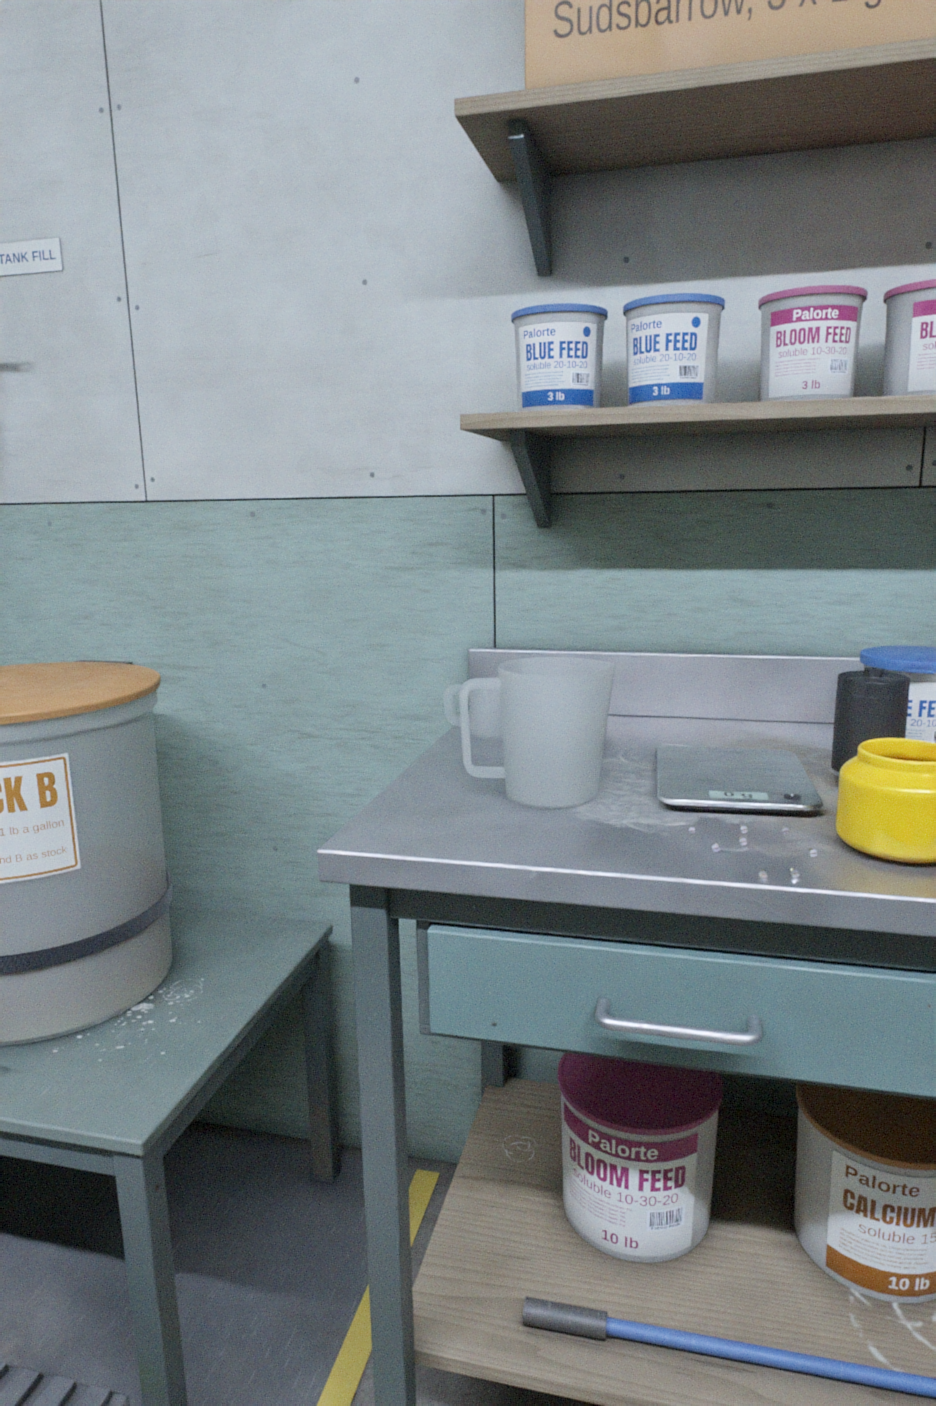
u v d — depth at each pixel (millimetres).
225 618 1567
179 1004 1324
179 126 1404
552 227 1306
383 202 1355
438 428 1408
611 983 875
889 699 988
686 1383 1036
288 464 1479
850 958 821
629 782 1081
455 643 1476
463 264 1346
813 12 998
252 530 1519
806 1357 1040
